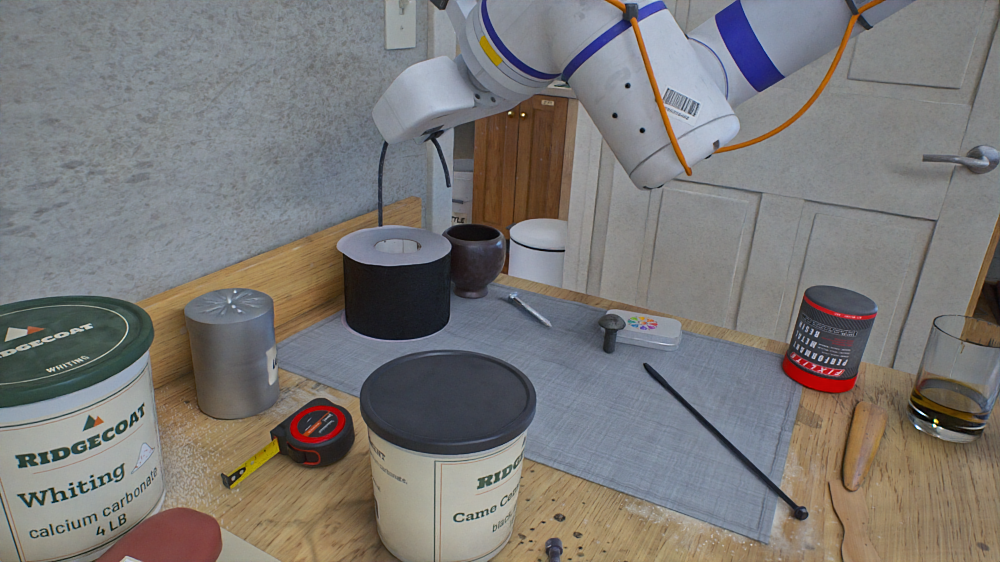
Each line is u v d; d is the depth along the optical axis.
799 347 0.760
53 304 0.533
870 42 1.561
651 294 2.011
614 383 0.747
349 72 0.899
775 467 0.625
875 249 1.692
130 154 0.654
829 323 0.726
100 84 0.614
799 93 1.659
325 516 0.544
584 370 0.770
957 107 1.521
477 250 0.887
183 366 0.723
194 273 0.751
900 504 0.589
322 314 0.874
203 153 0.727
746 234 1.835
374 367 0.756
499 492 0.484
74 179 0.612
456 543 0.486
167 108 0.678
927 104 1.545
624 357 0.803
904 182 1.614
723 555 0.525
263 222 0.824
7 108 0.552
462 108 0.659
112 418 0.470
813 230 1.746
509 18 0.589
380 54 0.946
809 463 0.636
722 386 0.752
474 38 0.623
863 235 1.695
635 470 0.612
